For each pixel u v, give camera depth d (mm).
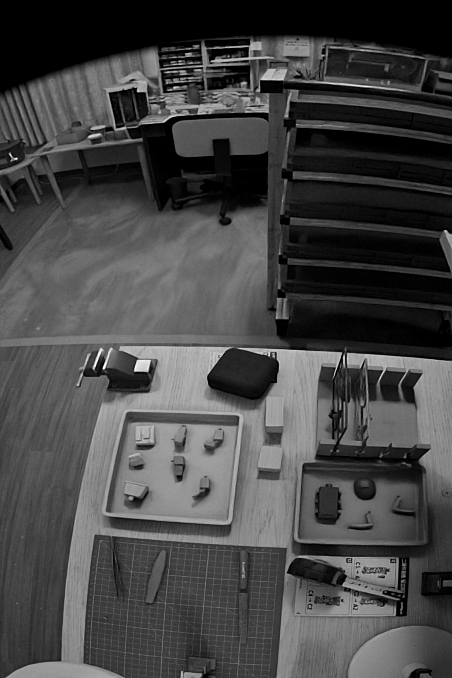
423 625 571
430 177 816
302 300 1720
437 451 684
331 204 957
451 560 612
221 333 1642
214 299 1717
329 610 580
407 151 941
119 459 663
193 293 1732
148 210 2027
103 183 2208
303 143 937
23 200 2171
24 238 1957
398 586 594
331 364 677
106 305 1708
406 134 677
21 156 1704
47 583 1243
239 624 567
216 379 689
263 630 566
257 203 2047
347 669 543
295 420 702
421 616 576
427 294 1324
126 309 1696
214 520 630
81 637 553
